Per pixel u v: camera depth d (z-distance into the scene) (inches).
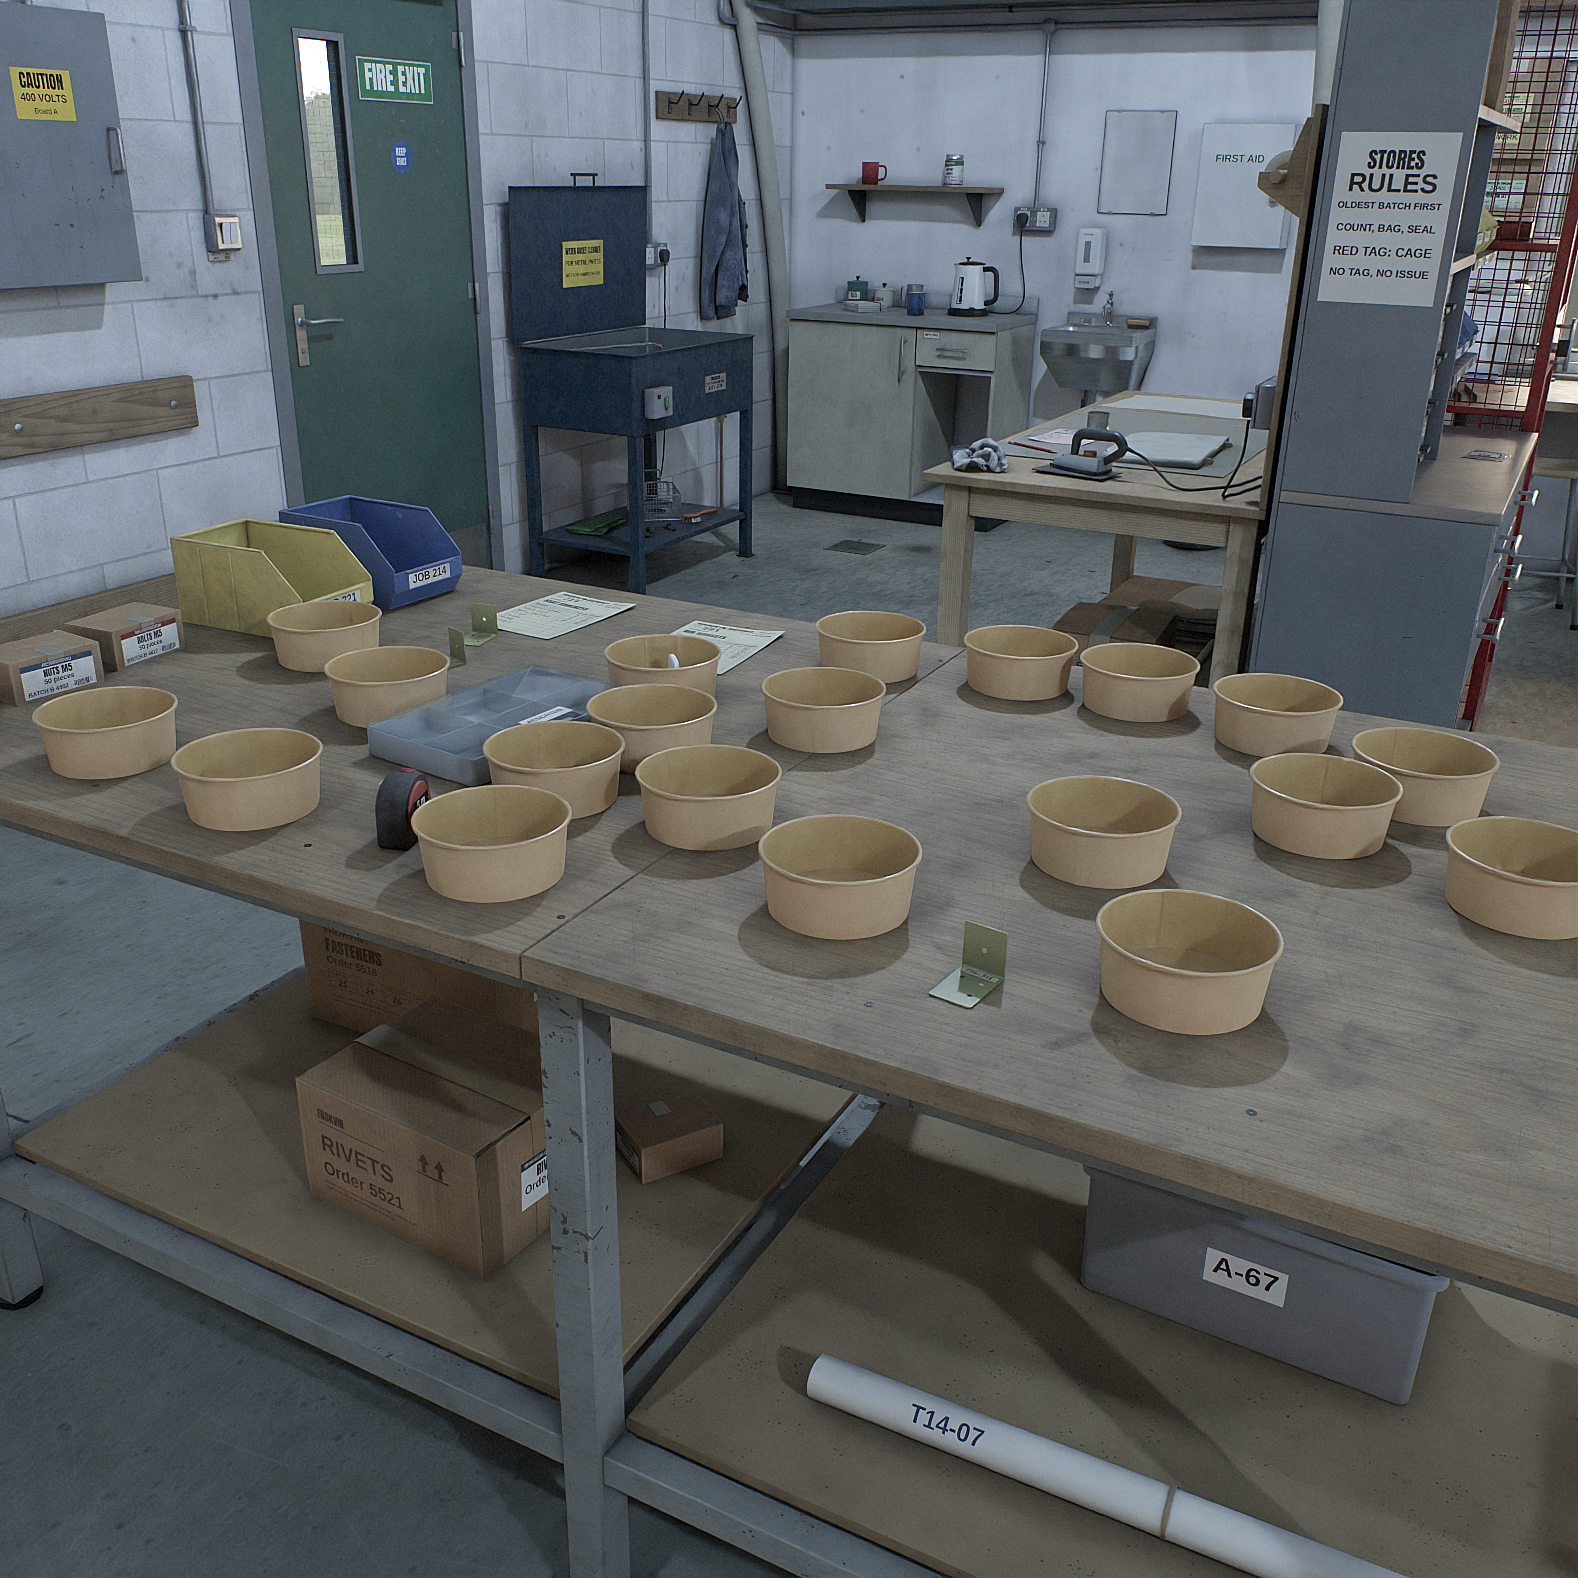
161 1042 107.07
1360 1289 62.95
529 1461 73.13
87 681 75.39
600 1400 60.52
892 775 66.40
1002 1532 57.73
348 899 54.40
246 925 123.57
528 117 207.89
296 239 176.24
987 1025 47.14
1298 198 117.65
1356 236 111.27
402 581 88.83
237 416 173.54
